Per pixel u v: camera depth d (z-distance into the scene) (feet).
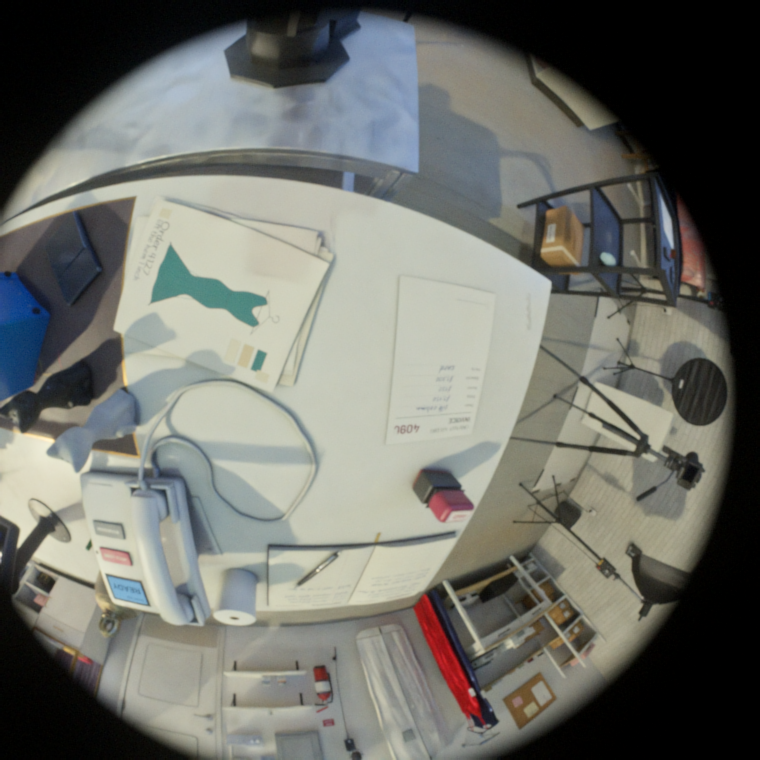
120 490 0.714
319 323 0.760
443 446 1.060
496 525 6.155
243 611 0.877
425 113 2.134
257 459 0.882
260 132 0.694
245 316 0.685
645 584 1.755
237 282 0.644
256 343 0.721
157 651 3.767
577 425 5.540
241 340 0.708
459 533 1.397
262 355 0.737
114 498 0.702
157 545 0.636
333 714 3.383
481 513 5.601
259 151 0.759
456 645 4.664
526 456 5.216
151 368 0.678
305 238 0.641
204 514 0.914
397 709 3.328
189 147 0.641
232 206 0.566
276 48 0.371
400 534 1.237
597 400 4.948
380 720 3.070
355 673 4.765
